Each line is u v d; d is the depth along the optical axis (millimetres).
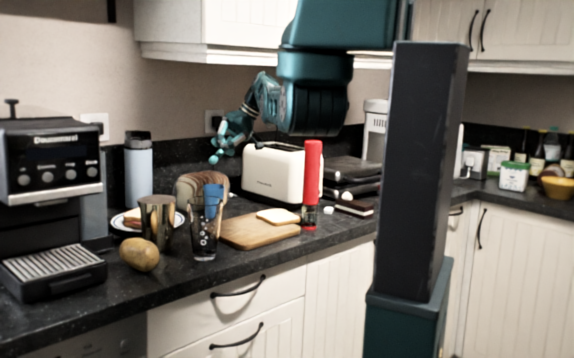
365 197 1894
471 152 2279
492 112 2637
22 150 964
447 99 694
